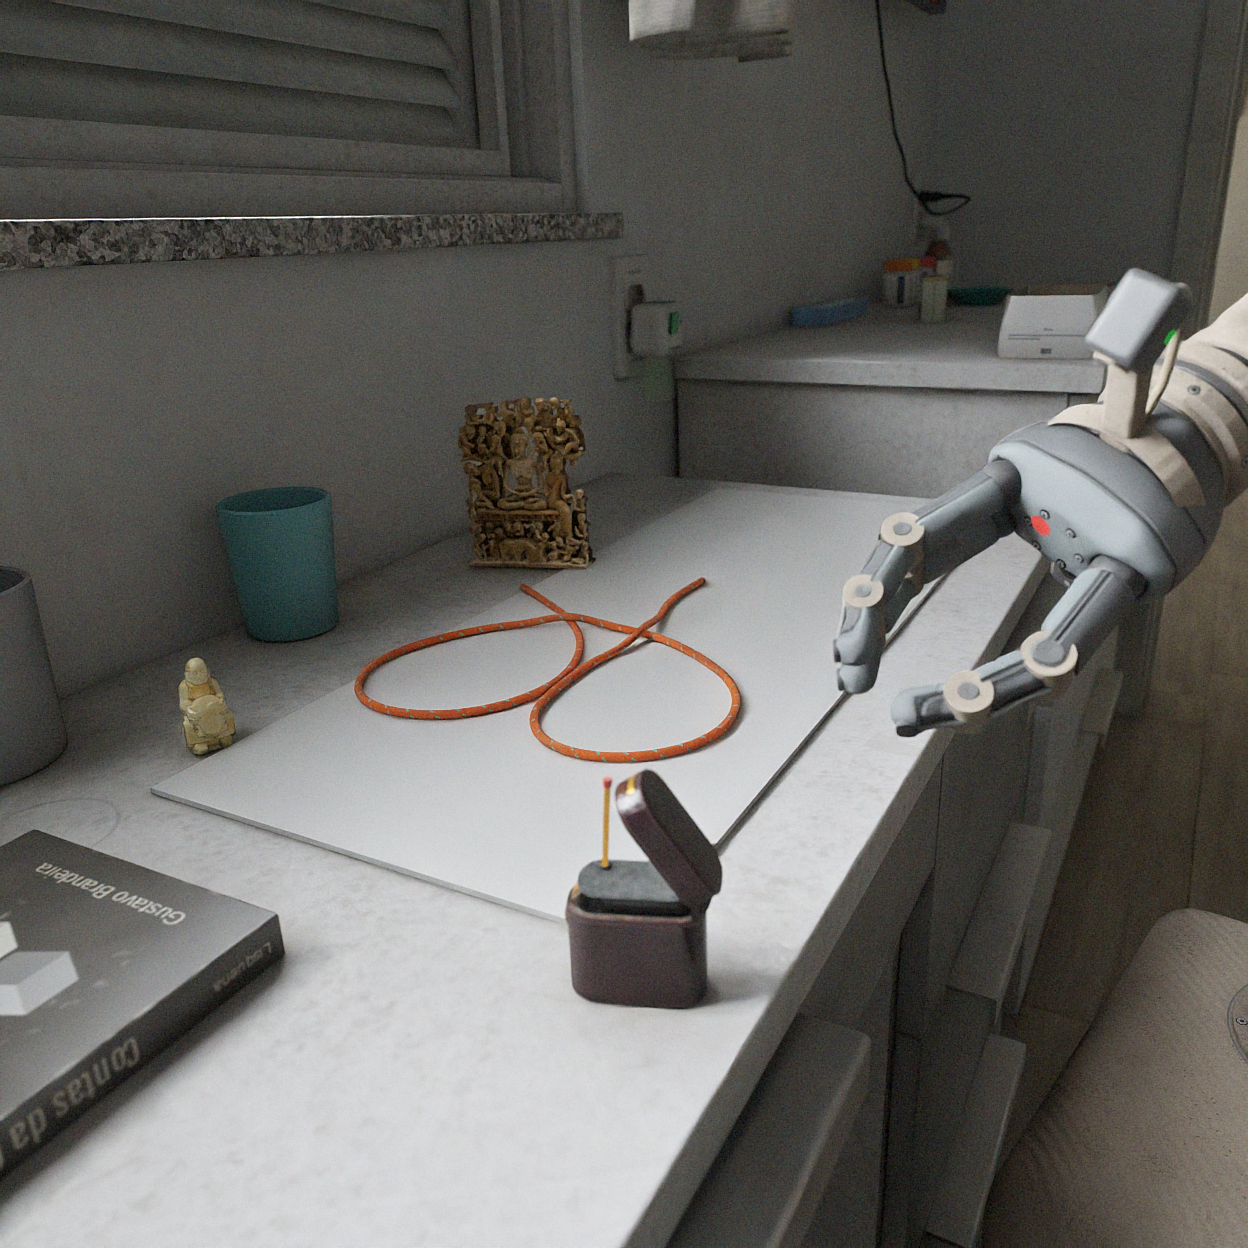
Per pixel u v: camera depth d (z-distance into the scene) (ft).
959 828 2.258
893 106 5.884
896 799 1.525
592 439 3.557
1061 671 1.102
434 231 2.618
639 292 3.666
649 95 3.566
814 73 4.811
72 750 1.756
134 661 2.123
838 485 3.804
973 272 6.810
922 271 5.935
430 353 2.775
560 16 3.135
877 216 5.914
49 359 1.884
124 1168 0.957
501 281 2.998
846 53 5.129
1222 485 1.174
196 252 2.035
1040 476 1.198
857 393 3.662
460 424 2.927
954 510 1.208
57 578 1.955
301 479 2.444
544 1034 1.095
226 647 2.177
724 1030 1.091
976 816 2.447
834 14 4.921
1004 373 3.373
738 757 1.624
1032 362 3.385
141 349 2.039
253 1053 1.085
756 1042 1.101
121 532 2.057
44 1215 0.914
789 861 1.375
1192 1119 1.639
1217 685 7.639
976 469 3.551
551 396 3.303
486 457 2.561
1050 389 3.323
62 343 1.901
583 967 1.121
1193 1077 1.718
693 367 3.883
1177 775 6.451
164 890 1.261
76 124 2.019
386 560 2.739
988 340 4.020
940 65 6.518
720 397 3.913
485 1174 0.936
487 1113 1.000
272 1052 1.086
